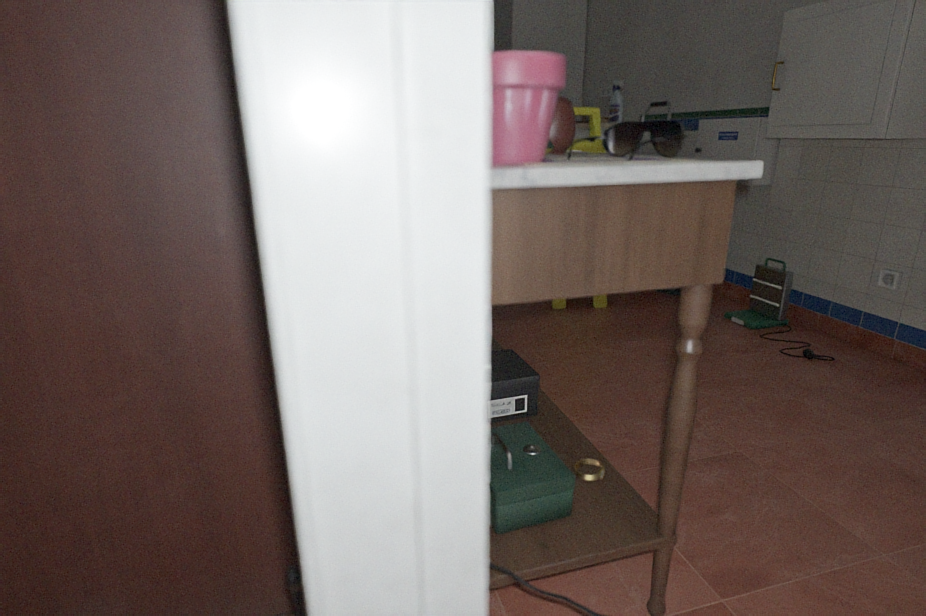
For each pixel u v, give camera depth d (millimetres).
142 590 813
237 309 730
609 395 1786
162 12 612
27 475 719
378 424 361
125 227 665
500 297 679
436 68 305
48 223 641
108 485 752
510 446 1025
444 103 312
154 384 729
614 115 3515
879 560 1089
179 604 837
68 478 734
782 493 1293
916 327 1963
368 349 343
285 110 290
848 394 1776
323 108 295
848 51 1870
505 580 835
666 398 1762
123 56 614
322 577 384
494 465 967
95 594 794
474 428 383
